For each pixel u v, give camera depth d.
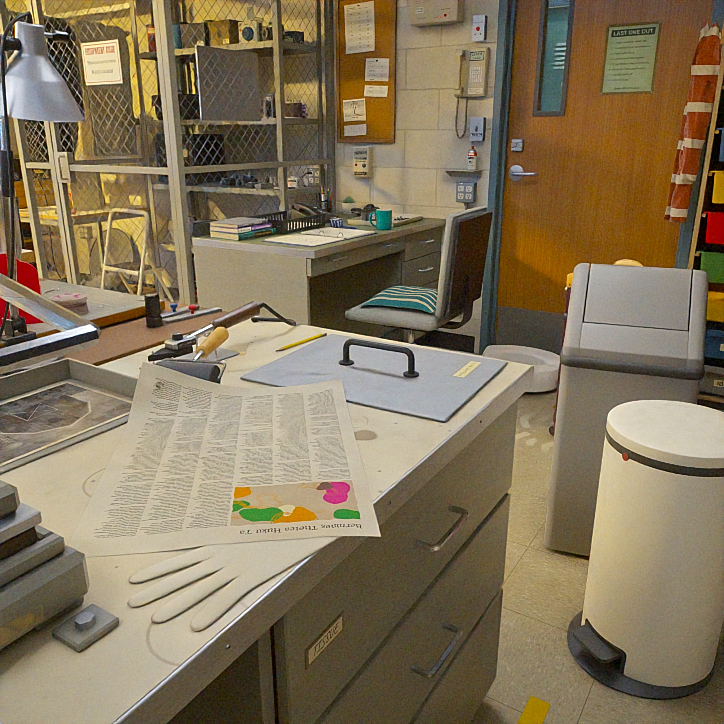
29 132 3.587
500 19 3.260
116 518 0.739
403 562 0.911
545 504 2.284
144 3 4.237
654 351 1.742
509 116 3.449
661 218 3.201
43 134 3.760
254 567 0.649
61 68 3.686
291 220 3.178
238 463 0.861
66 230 3.548
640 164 3.185
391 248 3.293
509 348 3.507
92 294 1.648
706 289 1.779
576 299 1.858
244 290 2.984
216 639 0.563
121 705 0.498
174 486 0.805
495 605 1.337
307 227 3.297
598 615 1.573
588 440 1.870
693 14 2.910
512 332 3.770
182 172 3.012
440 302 2.748
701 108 2.712
